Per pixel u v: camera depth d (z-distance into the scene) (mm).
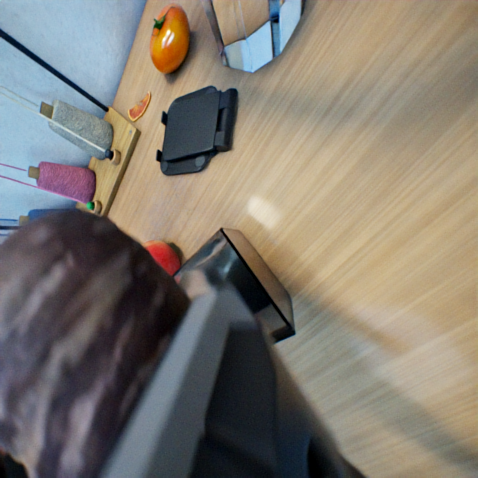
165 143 267
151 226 303
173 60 257
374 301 123
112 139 401
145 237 312
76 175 410
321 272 144
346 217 136
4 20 285
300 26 170
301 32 169
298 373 148
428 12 118
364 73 136
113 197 401
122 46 407
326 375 136
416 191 115
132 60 405
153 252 206
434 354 105
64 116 325
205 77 248
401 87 123
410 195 116
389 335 117
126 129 363
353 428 124
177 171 260
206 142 213
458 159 105
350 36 144
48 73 354
